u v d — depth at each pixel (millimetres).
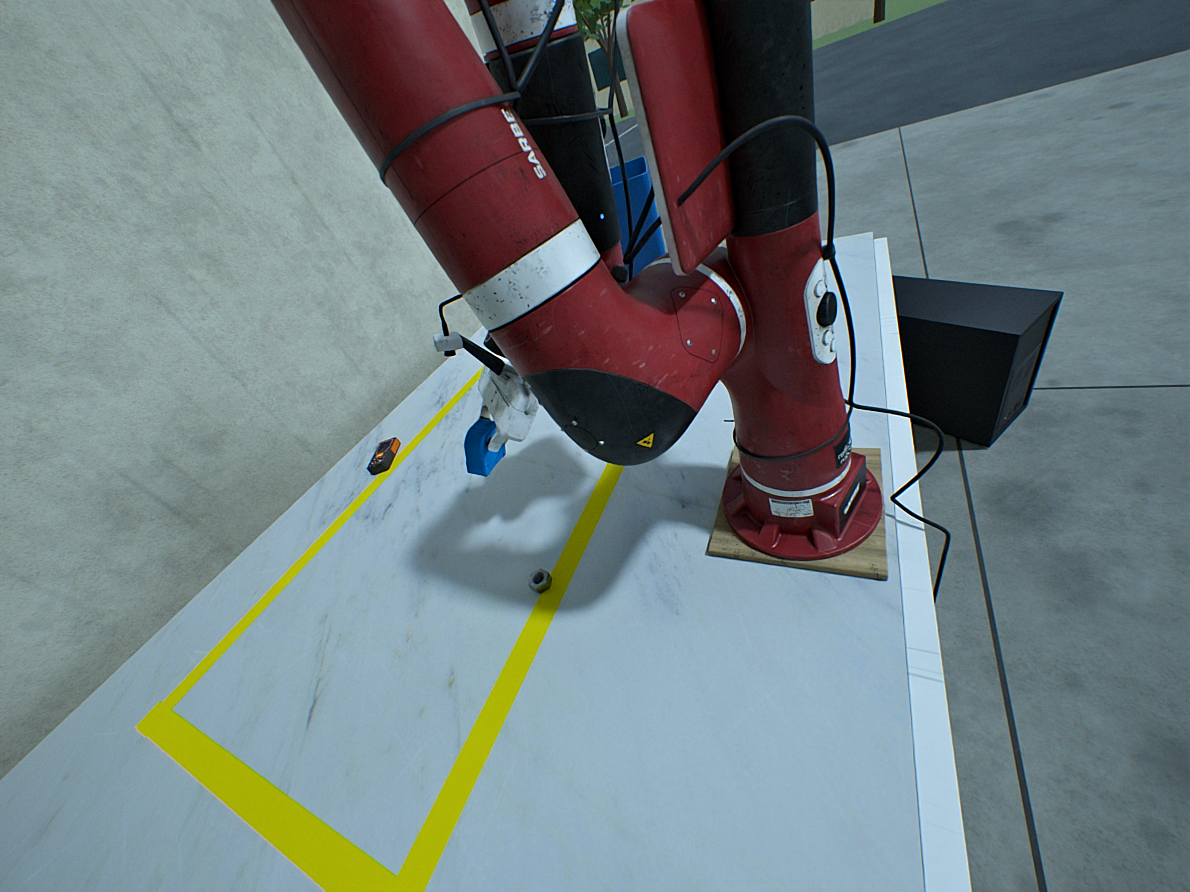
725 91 321
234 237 1195
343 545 918
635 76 266
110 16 991
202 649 816
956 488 1367
